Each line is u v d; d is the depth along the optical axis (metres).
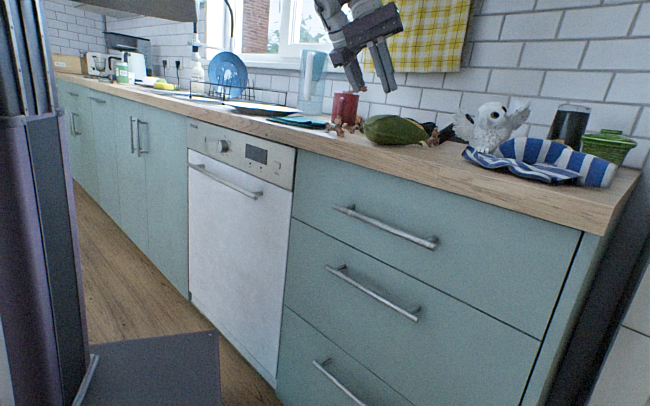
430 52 1.103
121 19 3.211
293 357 0.945
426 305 0.624
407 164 0.593
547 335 0.490
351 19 1.512
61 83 2.591
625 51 0.832
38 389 0.644
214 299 1.247
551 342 0.488
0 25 0.503
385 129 0.668
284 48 1.847
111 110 1.818
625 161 0.858
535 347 0.504
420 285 0.628
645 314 0.563
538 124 0.978
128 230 1.902
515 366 0.528
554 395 1.052
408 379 0.676
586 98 0.893
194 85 2.080
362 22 0.668
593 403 0.631
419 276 0.627
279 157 0.860
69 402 0.758
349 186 0.716
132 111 1.591
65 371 0.729
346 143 0.683
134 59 2.279
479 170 0.537
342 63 1.015
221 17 2.218
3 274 0.557
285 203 0.875
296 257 0.874
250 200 0.988
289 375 0.971
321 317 0.837
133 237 1.853
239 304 1.119
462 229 0.557
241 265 1.075
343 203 0.734
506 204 0.489
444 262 0.588
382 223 0.619
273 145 0.871
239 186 0.950
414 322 0.648
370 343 0.735
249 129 0.913
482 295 0.549
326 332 0.832
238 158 0.995
